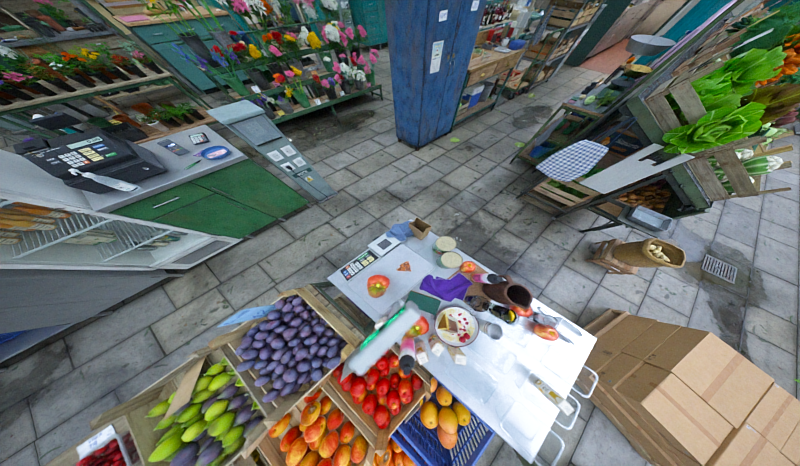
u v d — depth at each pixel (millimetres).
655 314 1418
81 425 1035
